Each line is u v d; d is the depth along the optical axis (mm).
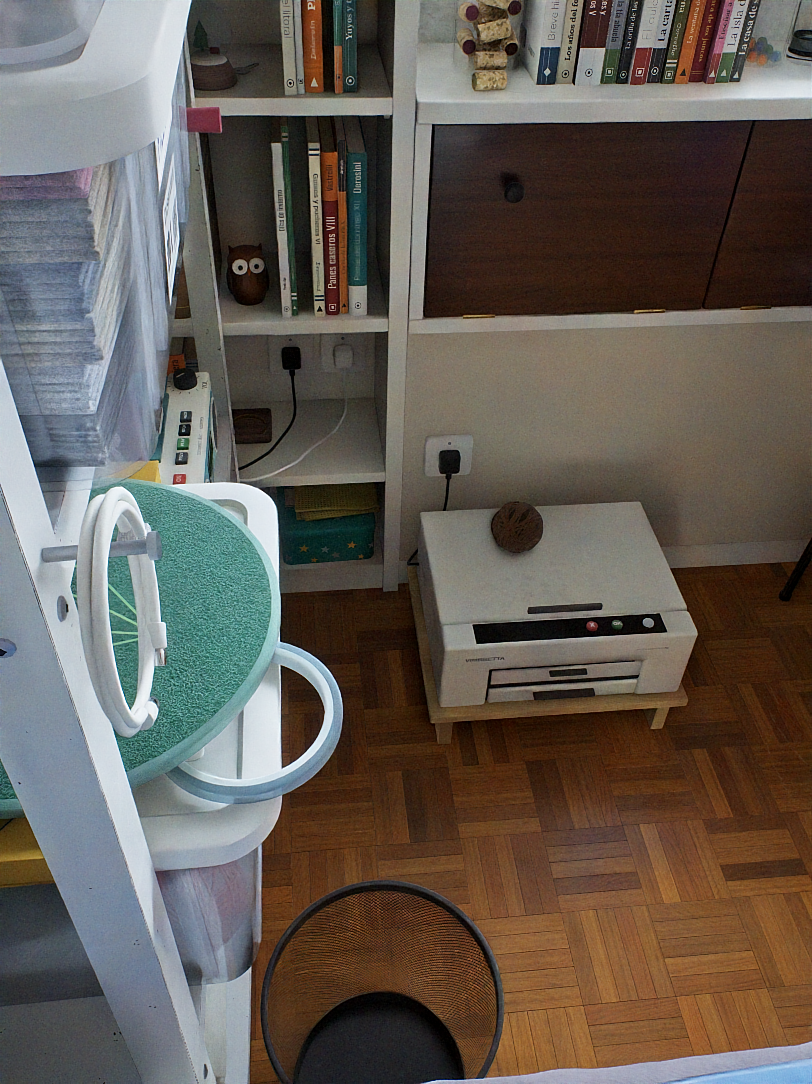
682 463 1731
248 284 1436
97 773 437
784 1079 557
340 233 1373
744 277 1470
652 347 1553
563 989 1311
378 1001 1287
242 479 1589
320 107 1233
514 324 1481
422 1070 1227
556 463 1698
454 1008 1288
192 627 644
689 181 1355
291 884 1409
